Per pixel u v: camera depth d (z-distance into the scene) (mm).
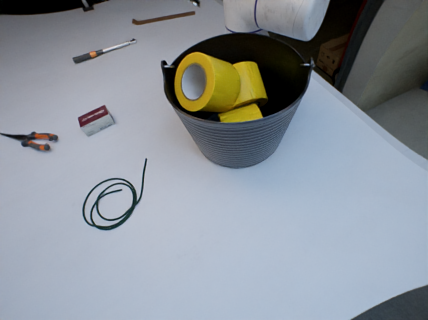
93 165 717
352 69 1494
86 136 792
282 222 555
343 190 581
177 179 655
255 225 558
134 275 525
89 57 1061
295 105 469
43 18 1365
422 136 1545
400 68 1468
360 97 1529
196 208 600
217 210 590
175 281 509
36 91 980
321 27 2422
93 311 494
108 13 1347
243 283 492
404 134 1569
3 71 1077
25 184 707
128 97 881
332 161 630
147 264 536
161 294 497
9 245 603
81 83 974
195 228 571
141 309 485
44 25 1320
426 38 1340
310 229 538
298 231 539
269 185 612
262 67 664
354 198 566
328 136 678
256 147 544
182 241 557
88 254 564
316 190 590
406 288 460
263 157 619
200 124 474
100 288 517
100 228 593
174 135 748
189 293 493
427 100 1709
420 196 551
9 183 716
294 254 512
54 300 517
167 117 797
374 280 467
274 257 514
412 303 1084
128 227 592
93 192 663
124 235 581
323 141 670
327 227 536
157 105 837
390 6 1187
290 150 666
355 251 500
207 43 630
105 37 1182
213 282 500
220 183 632
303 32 670
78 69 1040
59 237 597
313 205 569
